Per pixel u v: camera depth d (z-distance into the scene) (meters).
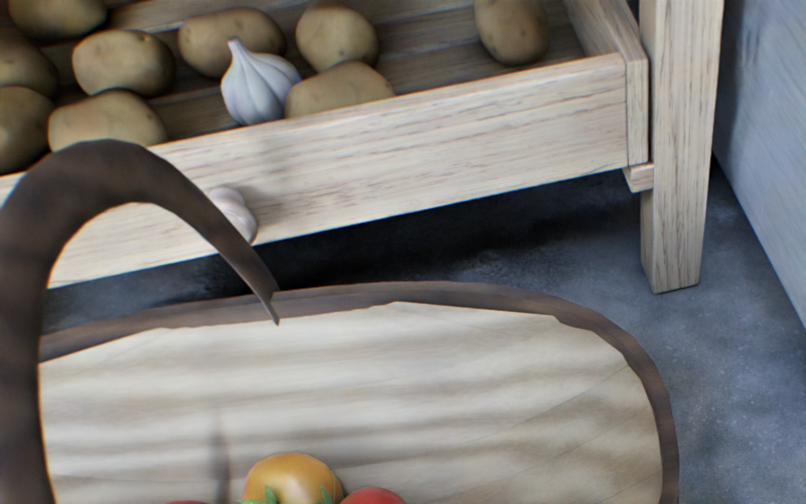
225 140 0.422
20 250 0.250
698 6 0.412
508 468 0.461
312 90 0.476
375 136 0.436
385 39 0.576
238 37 0.528
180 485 0.484
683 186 0.513
